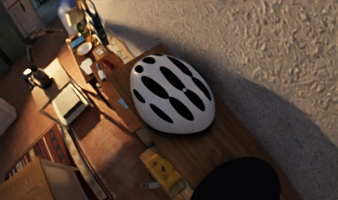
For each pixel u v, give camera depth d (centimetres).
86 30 208.1
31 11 288.1
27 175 114.4
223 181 34.0
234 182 33.5
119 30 96.1
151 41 66.1
